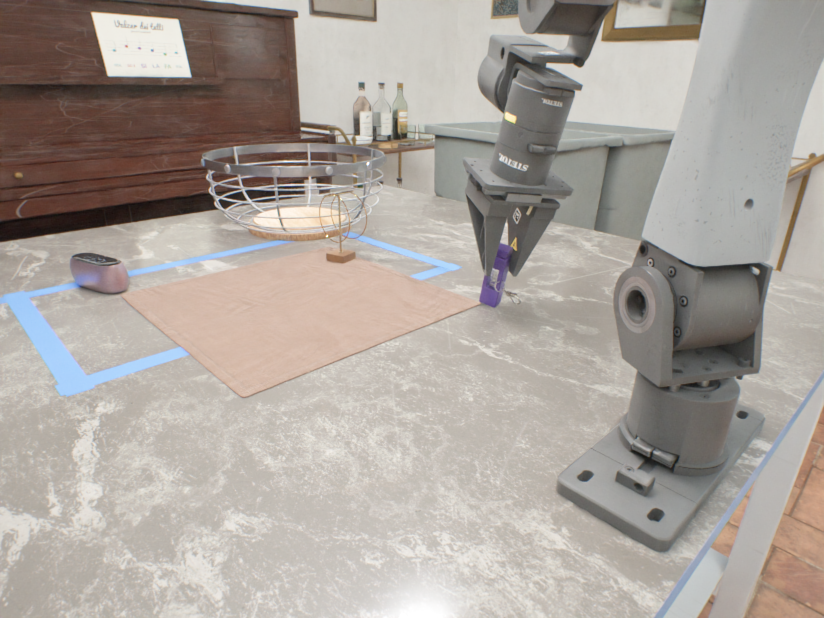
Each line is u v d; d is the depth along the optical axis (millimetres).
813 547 1265
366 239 899
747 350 355
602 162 1344
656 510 329
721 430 350
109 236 890
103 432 405
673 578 294
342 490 353
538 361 519
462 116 3302
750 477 373
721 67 284
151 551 305
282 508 337
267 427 414
